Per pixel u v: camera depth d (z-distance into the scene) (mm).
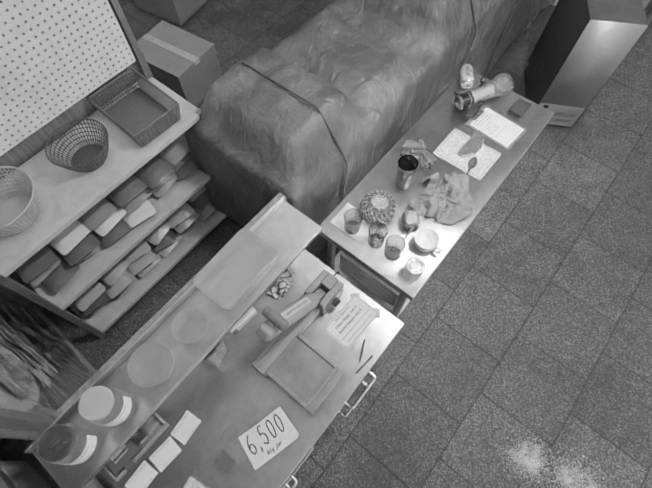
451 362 2304
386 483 2054
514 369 2282
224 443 1373
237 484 1321
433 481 2054
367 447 2126
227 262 1354
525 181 2821
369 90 2003
